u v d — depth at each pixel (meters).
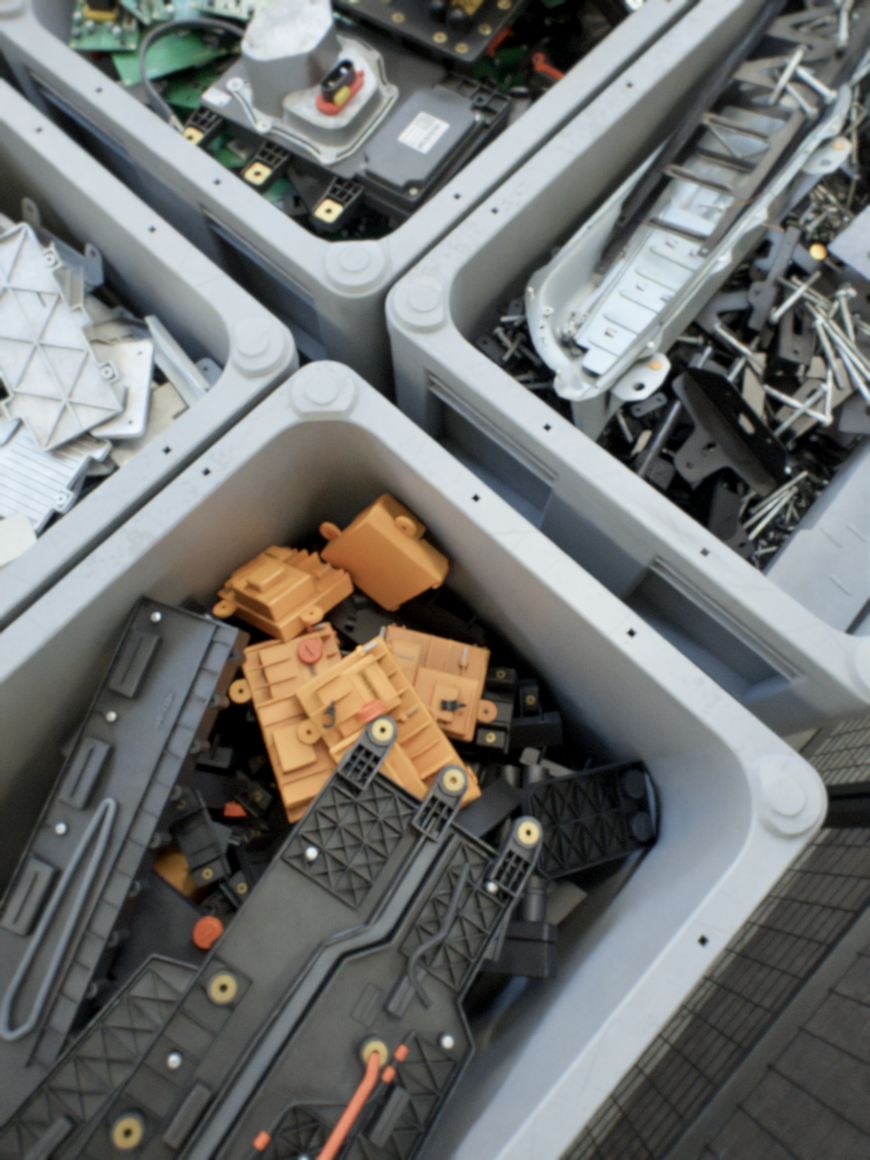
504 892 0.976
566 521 1.135
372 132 1.157
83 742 0.979
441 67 1.191
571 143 1.131
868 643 0.917
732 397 1.190
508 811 1.087
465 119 1.122
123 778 0.975
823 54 1.220
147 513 0.975
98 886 0.947
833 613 1.141
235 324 1.040
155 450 0.999
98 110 1.161
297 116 1.137
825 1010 1.528
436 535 1.126
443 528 1.079
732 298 1.294
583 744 1.396
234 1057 0.867
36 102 1.333
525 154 1.132
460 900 0.971
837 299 1.262
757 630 0.964
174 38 1.253
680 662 0.921
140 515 0.975
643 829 1.166
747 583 0.948
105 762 0.976
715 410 1.230
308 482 1.162
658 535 0.966
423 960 0.941
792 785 0.869
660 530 0.967
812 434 1.296
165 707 0.988
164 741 0.977
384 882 0.957
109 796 0.972
